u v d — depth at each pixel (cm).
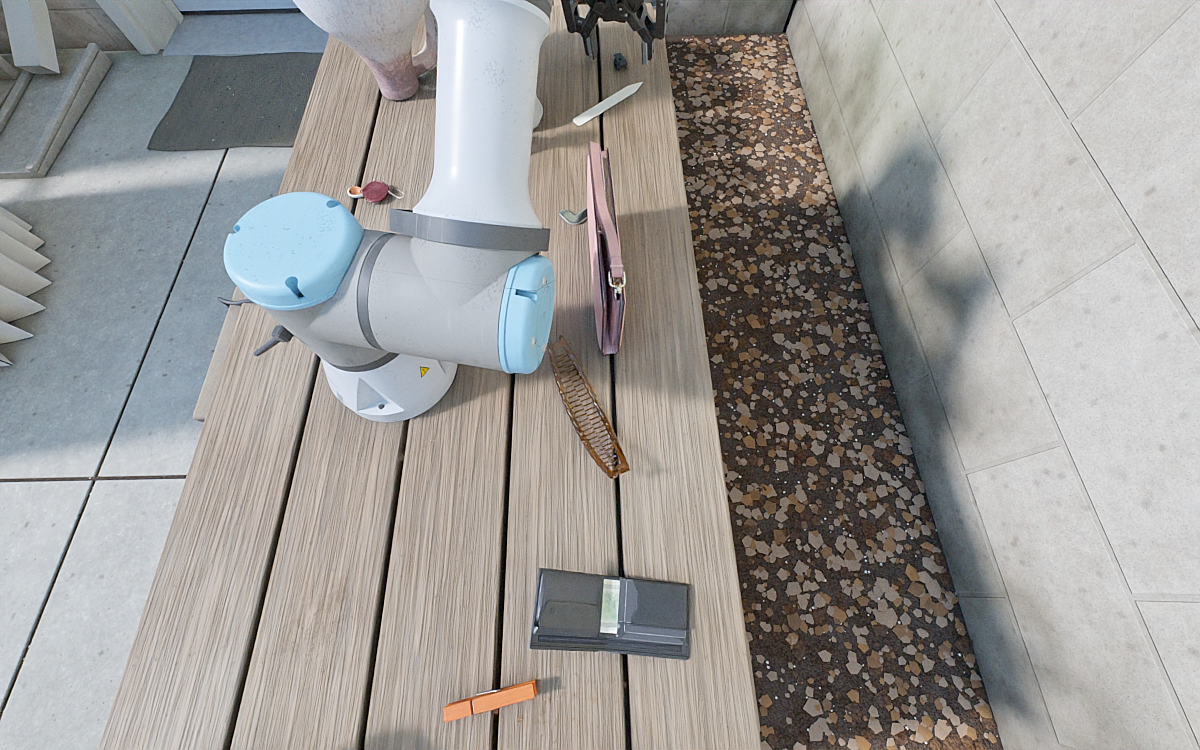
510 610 41.6
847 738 81.9
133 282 123.2
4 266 114.1
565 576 39.3
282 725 38.5
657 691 39.1
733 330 114.9
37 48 142.4
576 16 65.7
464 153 30.4
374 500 45.7
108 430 106.8
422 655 40.3
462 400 49.7
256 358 52.1
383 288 32.5
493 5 27.7
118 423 107.9
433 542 44.0
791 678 85.7
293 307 32.4
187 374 112.2
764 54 156.5
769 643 88.0
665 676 39.5
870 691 84.7
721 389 108.5
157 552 96.1
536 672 39.7
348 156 64.4
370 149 65.0
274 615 41.7
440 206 30.8
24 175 137.7
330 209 33.6
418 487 46.1
